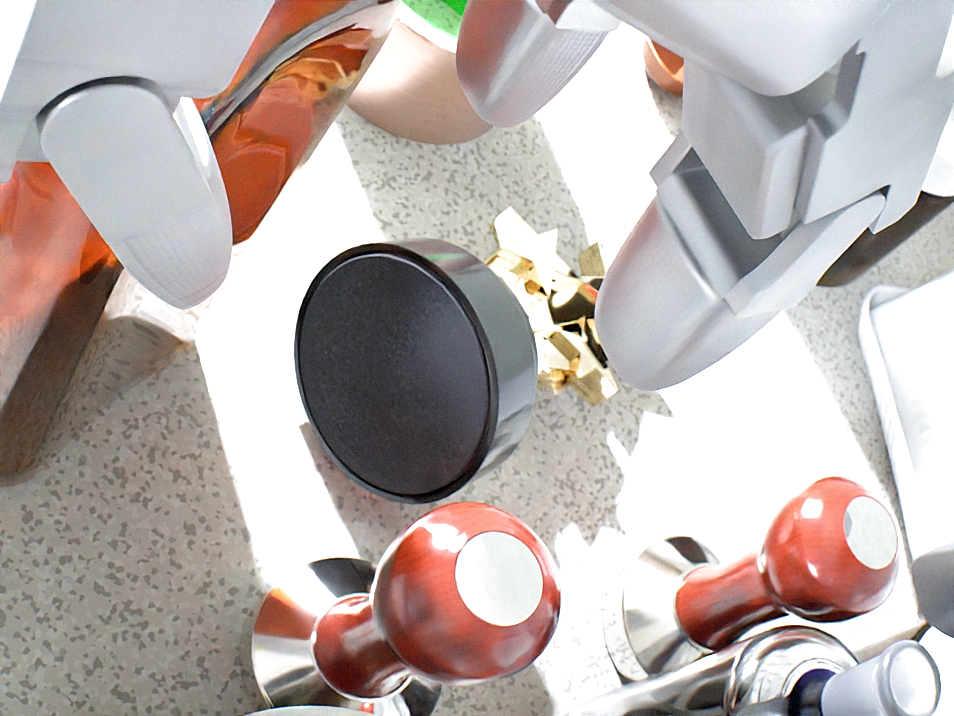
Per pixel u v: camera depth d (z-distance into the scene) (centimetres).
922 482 39.6
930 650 27.0
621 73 50.5
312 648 27.7
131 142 12.4
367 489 32.3
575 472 36.7
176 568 29.9
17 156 11.9
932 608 21.4
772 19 9.3
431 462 30.5
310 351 33.6
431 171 42.6
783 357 43.6
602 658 32.6
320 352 33.3
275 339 35.7
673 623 32.0
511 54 19.3
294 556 31.4
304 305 33.8
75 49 11.1
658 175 16.2
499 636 22.3
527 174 44.4
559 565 34.2
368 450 32.1
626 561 34.6
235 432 33.2
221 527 31.2
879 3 9.6
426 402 30.6
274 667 27.6
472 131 43.5
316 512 32.5
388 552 24.1
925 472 39.7
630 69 50.9
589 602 33.8
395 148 42.6
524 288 36.1
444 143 43.5
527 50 19.1
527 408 30.2
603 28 18.8
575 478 36.5
